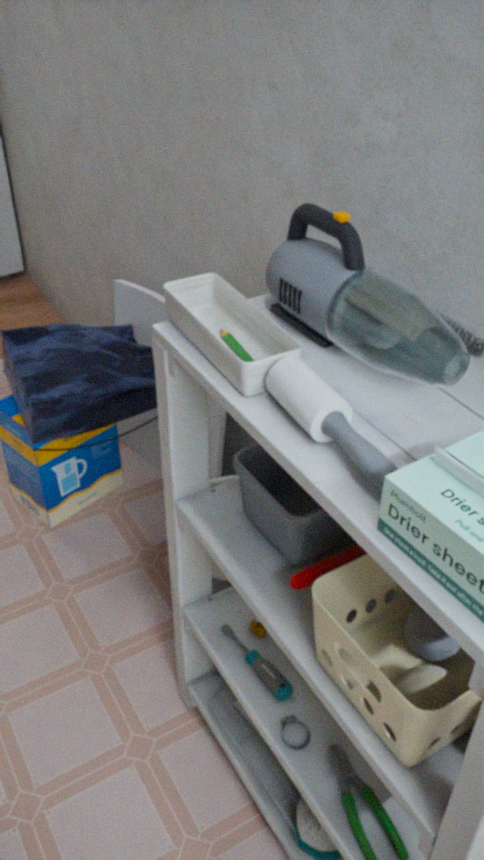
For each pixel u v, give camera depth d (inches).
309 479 29.98
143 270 76.97
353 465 30.65
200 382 36.58
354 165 43.30
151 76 62.14
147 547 73.06
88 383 66.17
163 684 60.87
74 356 68.19
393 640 37.48
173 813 52.61
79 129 80.64
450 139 36.52
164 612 66.72
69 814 52.54
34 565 71.16
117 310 77.39
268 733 44.26
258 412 33.60
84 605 67.34
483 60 33.49
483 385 35.38
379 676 30.39
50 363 66.91
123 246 79.87
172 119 61.22
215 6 50.75
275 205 51.81
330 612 35.72
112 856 50.32
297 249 37.96
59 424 66.04
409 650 37.00
